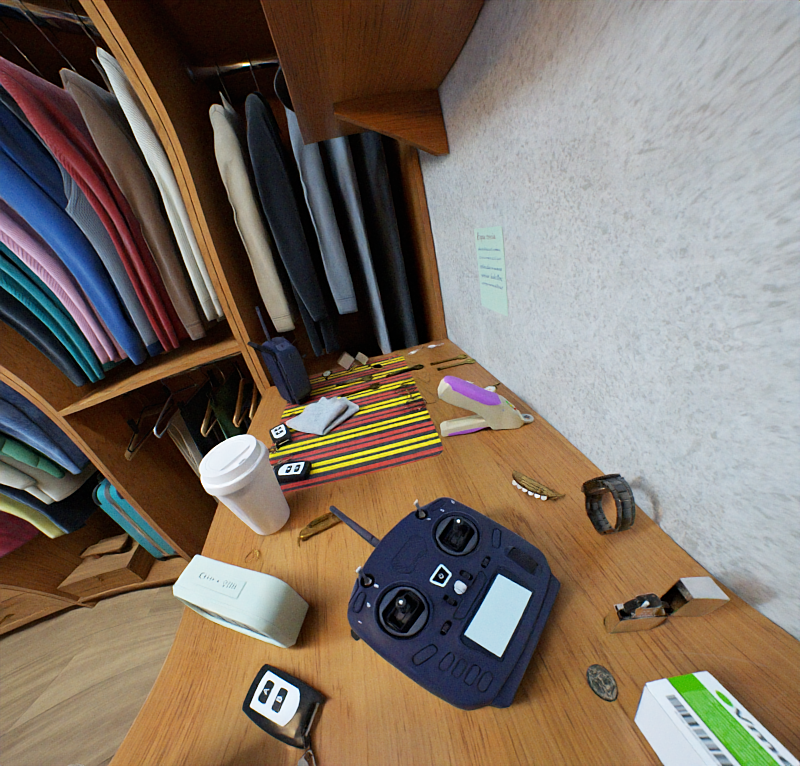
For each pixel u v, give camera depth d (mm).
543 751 145
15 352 621
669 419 223
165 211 615
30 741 820
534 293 387
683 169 153
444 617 189
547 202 296
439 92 411
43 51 656
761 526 164
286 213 654
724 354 162
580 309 308
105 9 407
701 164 145
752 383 150
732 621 175
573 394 365
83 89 469
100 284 604
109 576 1053
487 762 146
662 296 200
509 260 421
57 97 498
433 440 463
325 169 1016
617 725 148
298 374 621
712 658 163
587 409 344
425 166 603
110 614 1078
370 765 153
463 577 213
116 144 492
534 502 324
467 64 316
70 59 667
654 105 157
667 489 237
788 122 122
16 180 494
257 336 802
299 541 338
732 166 135
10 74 454
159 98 448
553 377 401
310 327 834
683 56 144
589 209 243
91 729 789
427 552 234
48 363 681
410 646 174
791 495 148
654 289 206
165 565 1190
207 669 214
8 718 885
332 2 226
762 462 155
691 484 208
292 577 299
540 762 143
